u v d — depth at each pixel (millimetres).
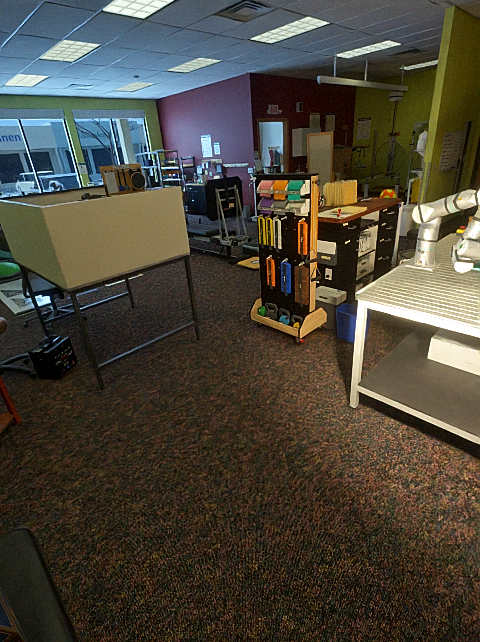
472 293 1988
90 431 2435
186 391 2764
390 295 2046
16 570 1167
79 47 5285
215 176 9736
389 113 10419
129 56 5854
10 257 6732
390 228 3921
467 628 1321
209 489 1948
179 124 10213
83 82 7504
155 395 2747
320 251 3487
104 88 8316
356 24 5158
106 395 2793
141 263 2790
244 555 1618
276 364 3013
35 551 1225
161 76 7536
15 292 5239
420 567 1520
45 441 2378
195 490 1948
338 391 2628
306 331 3235
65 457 2236
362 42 6146
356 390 2352
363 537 1652
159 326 3849
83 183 9802
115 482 2035
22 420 2593
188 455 2178
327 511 1781
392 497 1824
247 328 3655
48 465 2187
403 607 1395
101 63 6141
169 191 2797
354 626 1352
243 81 8081
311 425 2332
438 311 1818
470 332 1697
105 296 4817
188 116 9819
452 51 5059
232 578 1535
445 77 5130
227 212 5594
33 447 2336
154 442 2297
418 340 2761
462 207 2038
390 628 1338
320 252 3451
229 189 5496
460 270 2109
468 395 2146
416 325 3450
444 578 1475
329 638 1325
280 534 1693
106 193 3796
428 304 1901
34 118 8618
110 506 1897
